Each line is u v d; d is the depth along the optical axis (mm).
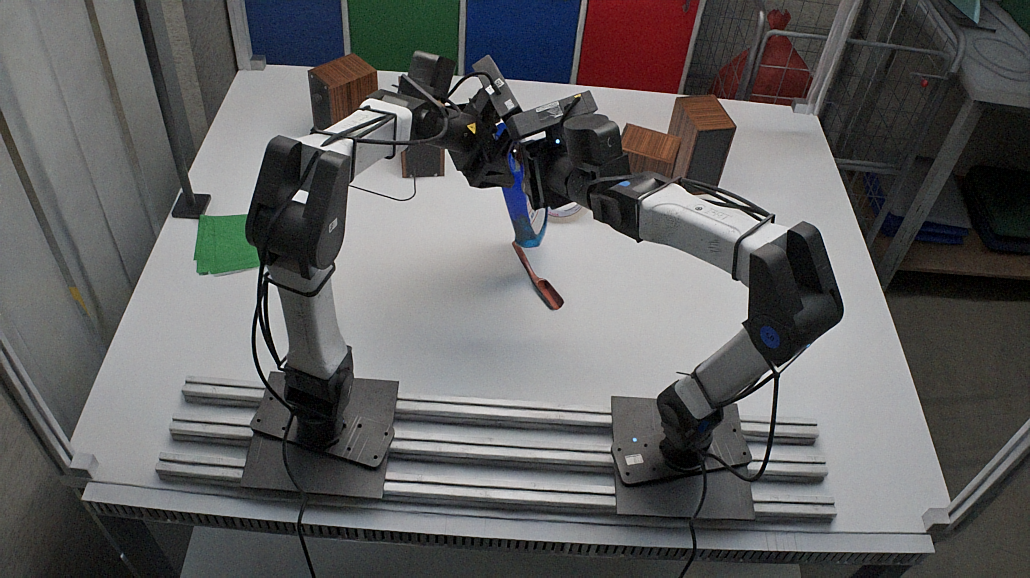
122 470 1125
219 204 1506
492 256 1459
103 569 1524
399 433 1168
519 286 1415
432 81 1079
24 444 1221
